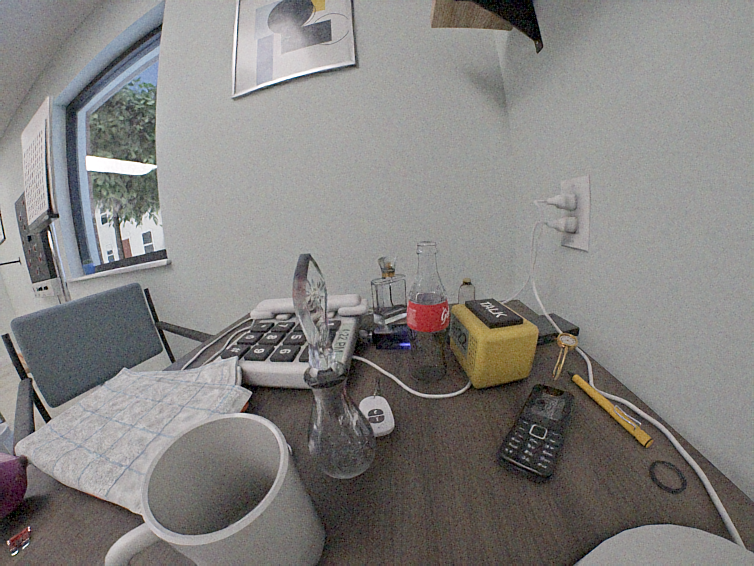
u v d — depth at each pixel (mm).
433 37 456
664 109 127
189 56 506
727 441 79
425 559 97
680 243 144
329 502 142
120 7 424
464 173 556
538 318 383
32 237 779
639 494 91
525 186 492
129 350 587
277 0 437
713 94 76
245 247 669
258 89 529
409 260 630
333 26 461
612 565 53
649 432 133
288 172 599
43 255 795
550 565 75
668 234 158
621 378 227
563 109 292
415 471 167
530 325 242
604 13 141
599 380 223
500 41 413
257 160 596
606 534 78
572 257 350
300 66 504
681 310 146
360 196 599
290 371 273
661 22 89
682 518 61
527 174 472
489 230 586
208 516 97
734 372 86
